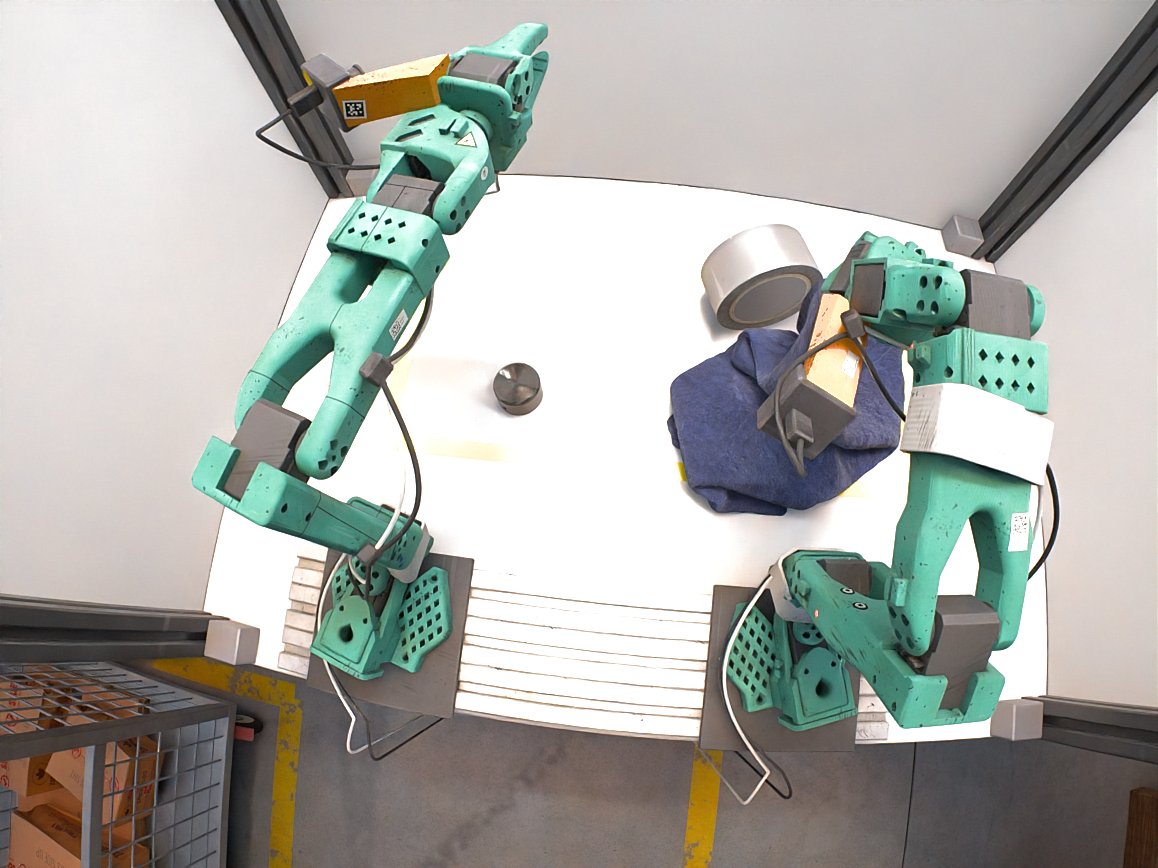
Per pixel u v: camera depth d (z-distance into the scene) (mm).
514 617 422
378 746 1156
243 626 445
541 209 598
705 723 385
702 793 1101
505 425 516
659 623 417
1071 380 431
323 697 1194
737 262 451
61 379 291
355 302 229
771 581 349
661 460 500
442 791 1121
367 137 564
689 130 521
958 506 174
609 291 558
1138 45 266
